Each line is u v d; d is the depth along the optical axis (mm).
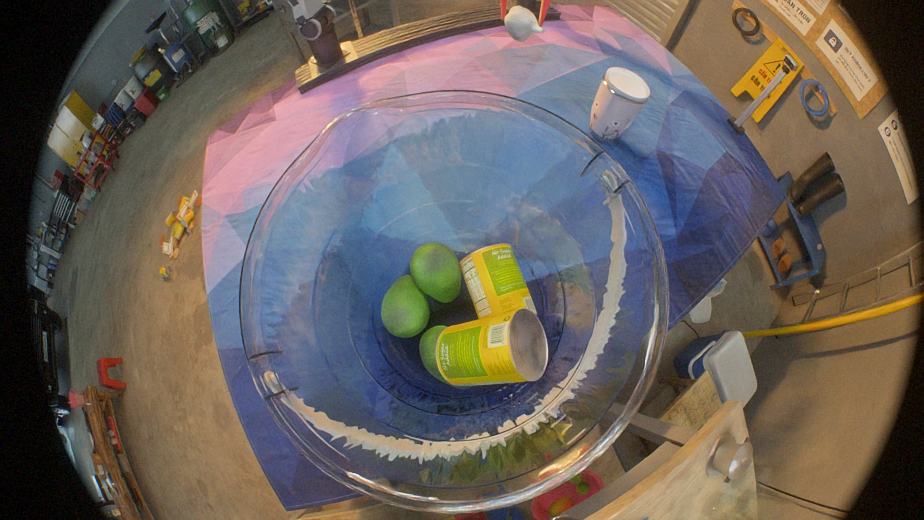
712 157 536
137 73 1248
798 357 726
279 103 562
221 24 1717
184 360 1071
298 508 315
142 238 1292
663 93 594
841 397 304
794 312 1027
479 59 593
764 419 645
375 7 2018
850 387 281
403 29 603
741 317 1205
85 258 1205
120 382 868
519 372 257
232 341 398
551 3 2047
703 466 295
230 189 488
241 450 961
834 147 571
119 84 1167
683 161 524
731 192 509
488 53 602
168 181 1443
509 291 354
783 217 1179
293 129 531
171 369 1041
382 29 1641
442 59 592
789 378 688
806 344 728
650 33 1428
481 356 277
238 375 381
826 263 870
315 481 337
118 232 1311
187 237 1295
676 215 482
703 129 564
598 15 719
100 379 660
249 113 559
